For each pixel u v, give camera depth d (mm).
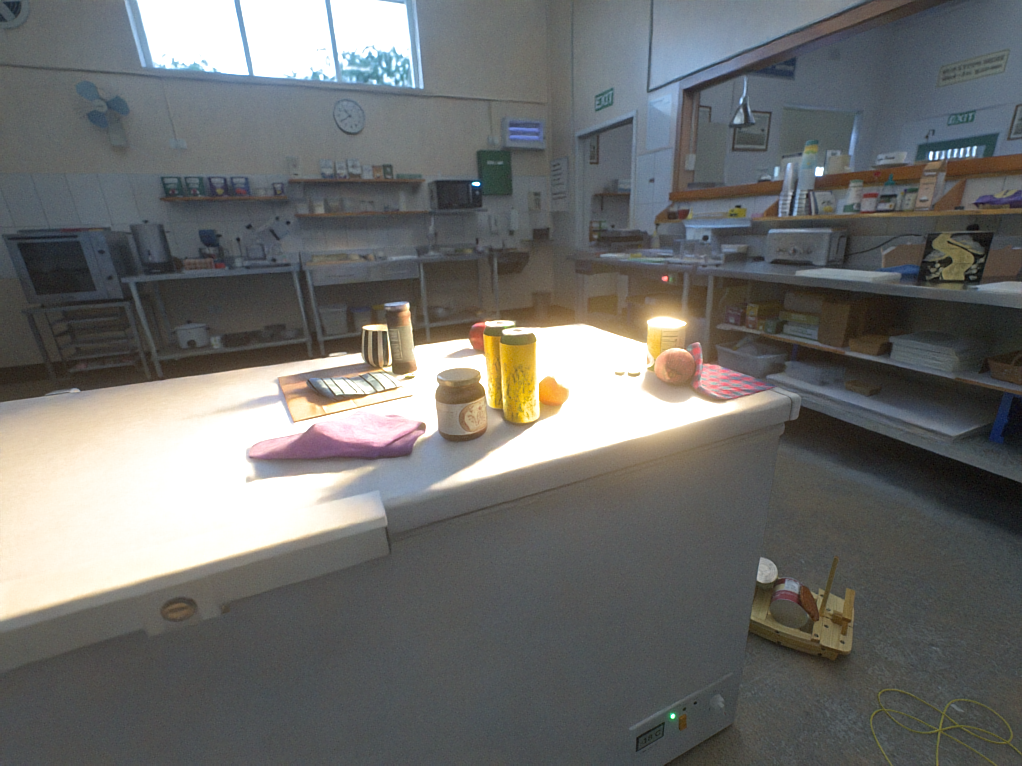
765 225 3110
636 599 808
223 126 4201
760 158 6880
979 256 1782
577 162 5044
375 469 615
